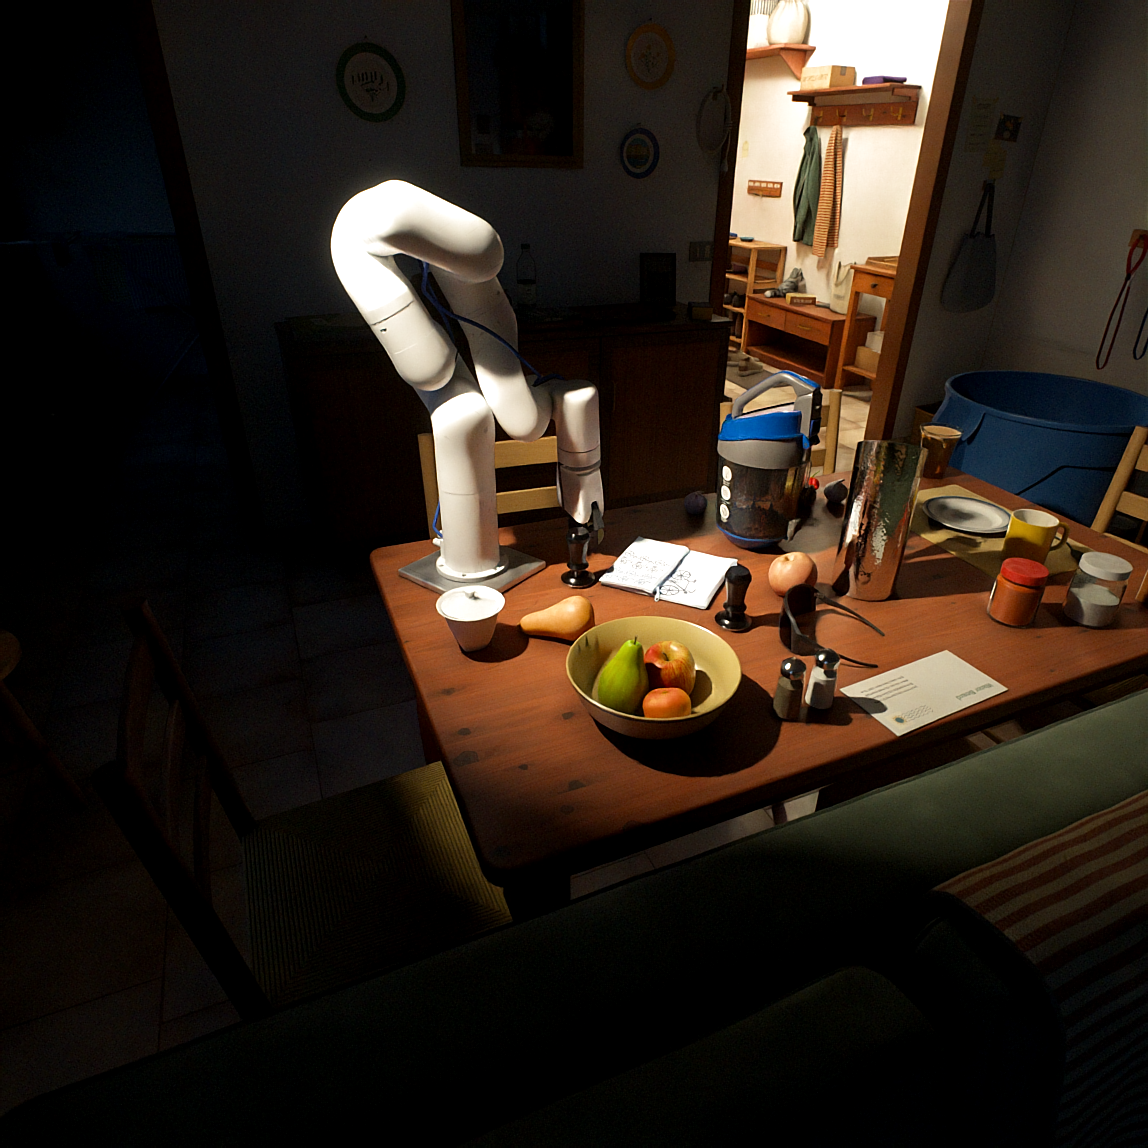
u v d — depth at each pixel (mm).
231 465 2800
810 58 5342
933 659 1147
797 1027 538
